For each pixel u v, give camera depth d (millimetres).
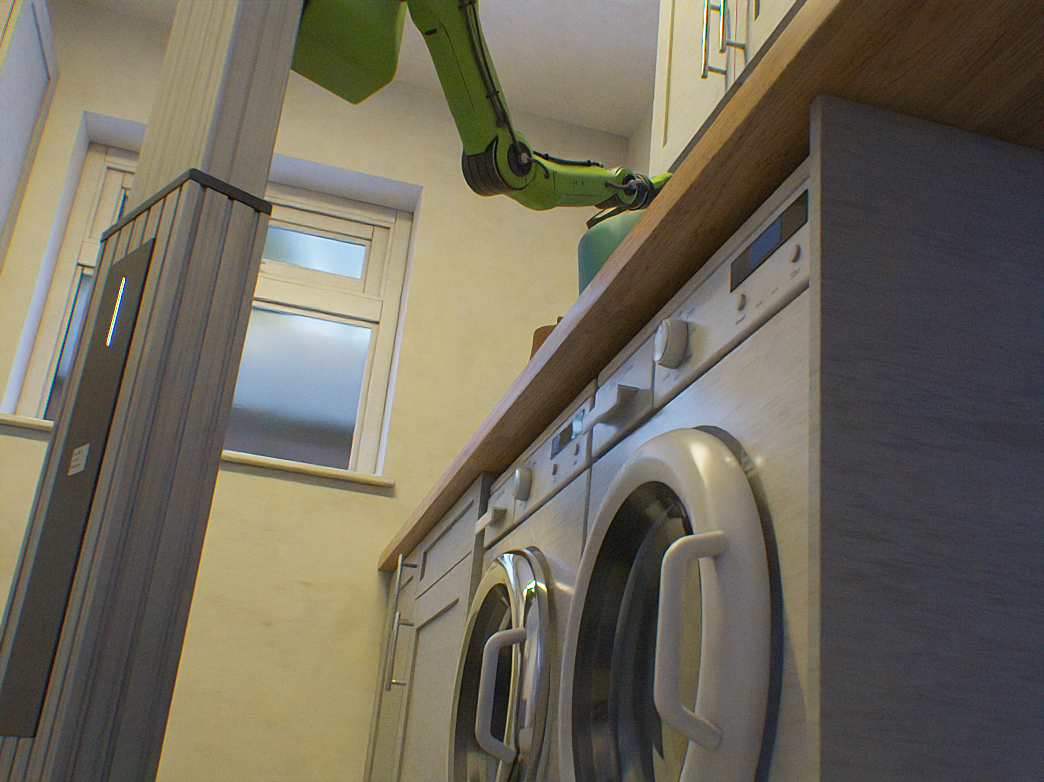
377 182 3441
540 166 1736
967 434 848
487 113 1653
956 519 821
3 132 2807
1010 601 810
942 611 793
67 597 1185
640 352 1305
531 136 3602
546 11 3164
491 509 1839
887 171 911
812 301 864
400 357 3235
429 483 3135
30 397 3089
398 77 3518
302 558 2975
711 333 1096
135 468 1202
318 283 3444
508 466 1998
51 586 1226
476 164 1686
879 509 806
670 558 864
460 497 2211
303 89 3437
